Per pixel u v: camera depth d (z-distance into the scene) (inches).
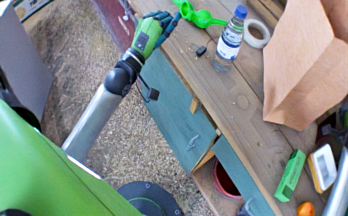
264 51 27.15
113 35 63.53
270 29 29.96
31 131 4.88
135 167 55.14
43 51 67.61
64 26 72.80
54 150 5.70
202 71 25.59
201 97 24.94
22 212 3.40
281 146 22.57
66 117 58.72
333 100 16.50
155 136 58.96
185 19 28.84
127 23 46.10
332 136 23.57
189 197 53.14
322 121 24.36
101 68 66.19
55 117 58.35
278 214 19.99
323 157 21.33
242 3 31.70
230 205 47.57
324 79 15.68
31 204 3.57
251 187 23.47
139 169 55.03
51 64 65.60
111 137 57.74
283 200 19.44
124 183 53.17
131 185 51.40
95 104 19.95
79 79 64.04
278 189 20.01
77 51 68.31
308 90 17.57
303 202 19.94
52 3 78.48
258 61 27.06
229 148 24.36
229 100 24.35
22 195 3.61
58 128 57.11
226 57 23.30
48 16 75.06
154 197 50.73
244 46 27.84
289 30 19.03
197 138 32.70
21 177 3.77
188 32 27.89
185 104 30.60
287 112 22.06
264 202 21.96
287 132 23.32
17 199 3.54
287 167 21.05
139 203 46.43
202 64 25.99
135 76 21.25
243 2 31.85
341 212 13.00
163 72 32.58
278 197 19.77
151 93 20.26
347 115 19.38
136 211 11.38
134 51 20.89
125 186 51.15
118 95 20.66
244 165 22.77
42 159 4.24
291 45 18.29
